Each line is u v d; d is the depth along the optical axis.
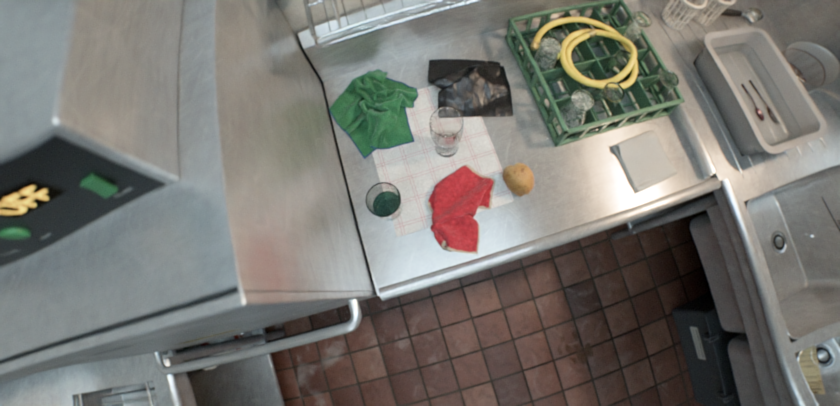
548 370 1.612
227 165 0.348
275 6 0.719
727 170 0.866
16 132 0.193
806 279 1.036
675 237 1.677
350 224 0.872
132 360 0.917
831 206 0.897
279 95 0.591
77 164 0.244
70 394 0.912
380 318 1.734
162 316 0.312
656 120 0.925
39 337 0.338
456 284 1.735
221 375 1.519
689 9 0.920
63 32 0.211
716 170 0.832
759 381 0.835
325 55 0.927
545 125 0.949
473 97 0.965
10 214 0.260
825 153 0.842
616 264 1.682
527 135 0.948
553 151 0.932
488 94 0.968
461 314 1.704
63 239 0.359
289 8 0.775
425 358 1.676
